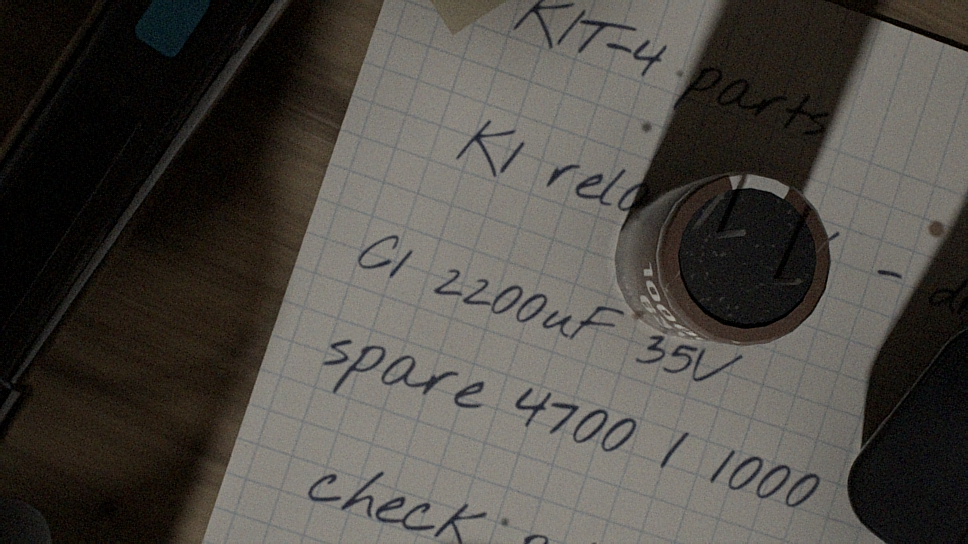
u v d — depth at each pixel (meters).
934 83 0.292
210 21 0.258
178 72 0.258
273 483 0.281
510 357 0.285
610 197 0.287
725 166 0.289
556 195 0.286
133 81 0.257
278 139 0.283
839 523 0.290
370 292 0.283
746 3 0.289
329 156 0.284
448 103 0.285
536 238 0.286
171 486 0.281
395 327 0.283
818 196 0.290
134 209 0.262
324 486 0.282
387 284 0.283
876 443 0.276
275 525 0.281
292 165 0.283
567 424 0.286
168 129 0.260
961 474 0.272
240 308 0.282
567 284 0.286
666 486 0.287
